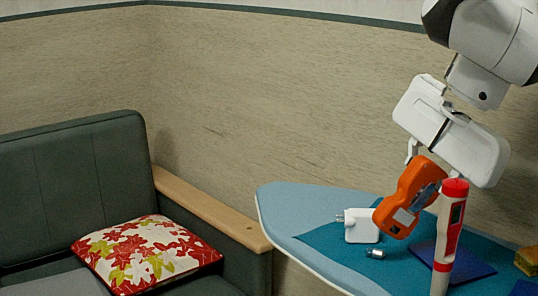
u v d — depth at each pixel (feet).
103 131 5.226
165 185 5.667
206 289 4.713
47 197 4.889
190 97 5.591
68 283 4.560
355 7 3.651
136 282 4.386
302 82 4.233
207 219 5.000
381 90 3.635
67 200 5.029
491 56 2.000
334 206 3.415
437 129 2.520
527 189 2.893
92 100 5.818
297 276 4.792
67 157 4.997
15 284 4.567
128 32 5.897
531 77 1.976
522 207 2.939
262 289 4.734
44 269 4.875
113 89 5.958
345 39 3.790
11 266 4.706
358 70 3.759
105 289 4.535
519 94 2.826
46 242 4.906
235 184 5.260
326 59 3.978
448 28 1.999
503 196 3.035
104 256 4.641
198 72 5.376
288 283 4.921
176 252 4.753
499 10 1.936
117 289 4.323
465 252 2.756
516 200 2.965
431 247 2.825
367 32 3.619
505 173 2.998
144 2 5.926
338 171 4.122
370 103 3.737
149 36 6.053
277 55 4.396
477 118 3.086
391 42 3.479
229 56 4.913
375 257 2.763
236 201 5.309
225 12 4.827
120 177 5.388
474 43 1.996
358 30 3.678
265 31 4.450
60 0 5.259
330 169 4.187
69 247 5.096
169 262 4.635
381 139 3.725
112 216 5.362
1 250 4.606
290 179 4.591
